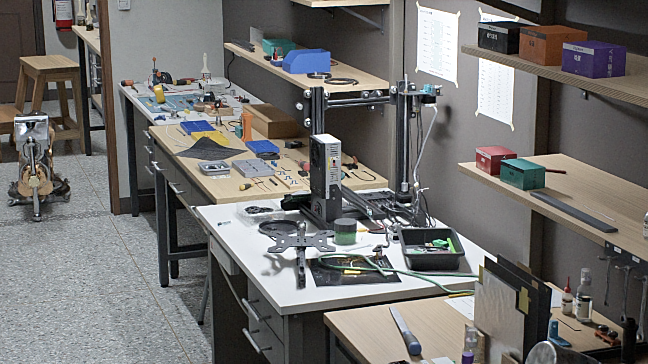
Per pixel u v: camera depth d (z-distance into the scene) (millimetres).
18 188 6129
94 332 4588
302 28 4815
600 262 2738
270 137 4667
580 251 2821
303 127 4898
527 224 2976
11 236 5865
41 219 6163
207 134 4677
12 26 9365
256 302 3119
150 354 4367
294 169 4165
